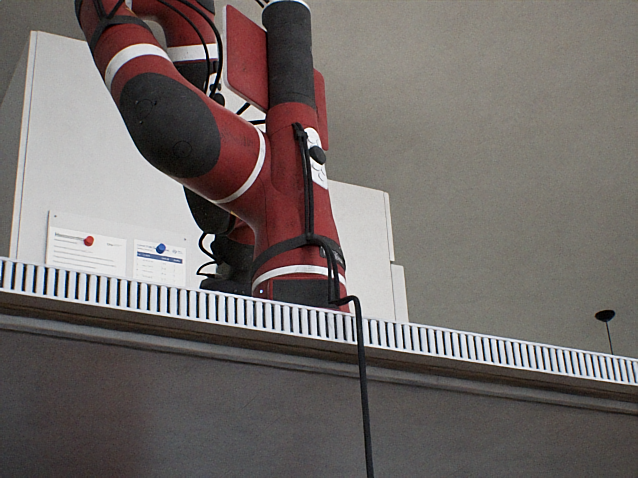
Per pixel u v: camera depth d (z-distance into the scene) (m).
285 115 1.762
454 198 4.513
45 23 3.474
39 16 3.444
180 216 3.235
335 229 1.686
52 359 1.513
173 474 1.961
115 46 1.742
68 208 3.088
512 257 4.974
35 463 1.878
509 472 2.052
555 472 2.068
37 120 3.174
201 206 2.048
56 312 1.362
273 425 1.774
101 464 1.897
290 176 1.703
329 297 1.528
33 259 2.971
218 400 1.670
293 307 1.465
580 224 4.748
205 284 2.225
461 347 1.556
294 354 1.491
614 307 5.479
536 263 5.035
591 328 5.681
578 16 3.575
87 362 1.527
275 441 1.839
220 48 1.880
